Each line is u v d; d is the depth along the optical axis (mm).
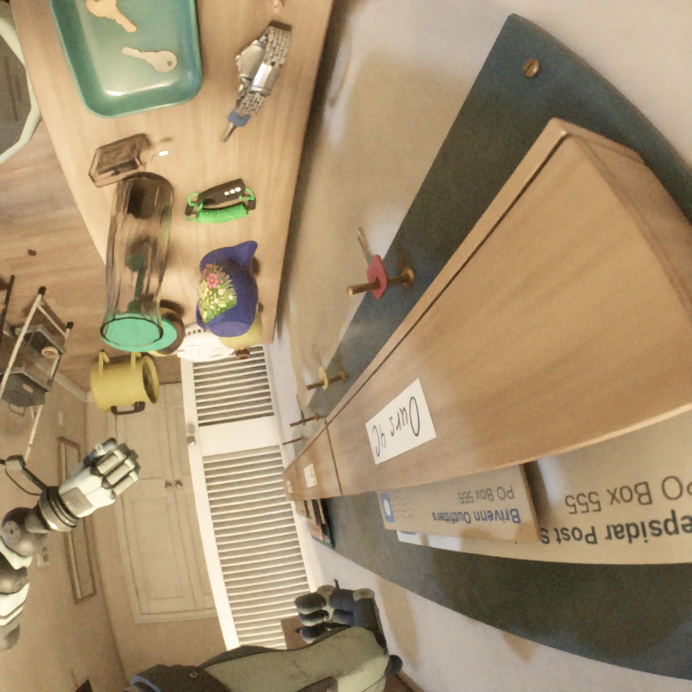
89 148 325
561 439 74
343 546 471
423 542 213
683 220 63
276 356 1038
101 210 412
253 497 1110
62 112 271
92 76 246
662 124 71
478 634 184
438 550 213
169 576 2429
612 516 85
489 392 100
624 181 58
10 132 635
